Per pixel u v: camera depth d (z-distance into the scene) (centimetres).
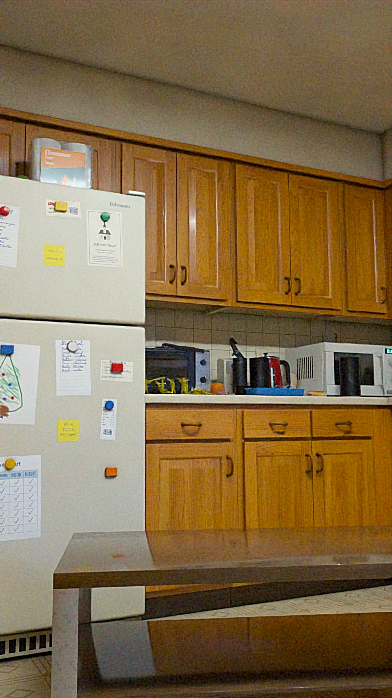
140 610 241.7
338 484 308.9
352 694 195.6
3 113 287.2
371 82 325.8
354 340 400.9
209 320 359.0
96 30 281.3
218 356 359.1
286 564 163.7
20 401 230.9
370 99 342.7
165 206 319.2
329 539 198.9
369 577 163.7
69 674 154.0
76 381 240.3
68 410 237.9
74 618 155.5
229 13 270.4
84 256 246.7
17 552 225.2
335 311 359.6
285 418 300.0
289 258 347.5
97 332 245.8
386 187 382.6
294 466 299.8
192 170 328.5
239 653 183.1
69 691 153.6
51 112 298.0
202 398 282.3
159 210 318.0
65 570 159.1
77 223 246.9
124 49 295.5
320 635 198.2
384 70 315.0
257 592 295.3
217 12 269.7
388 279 377.7
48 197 243.1
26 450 230.1
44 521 230.2
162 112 322.7
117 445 244.5
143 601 242.7
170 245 318.0
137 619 245.0
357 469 314.9
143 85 319.7
